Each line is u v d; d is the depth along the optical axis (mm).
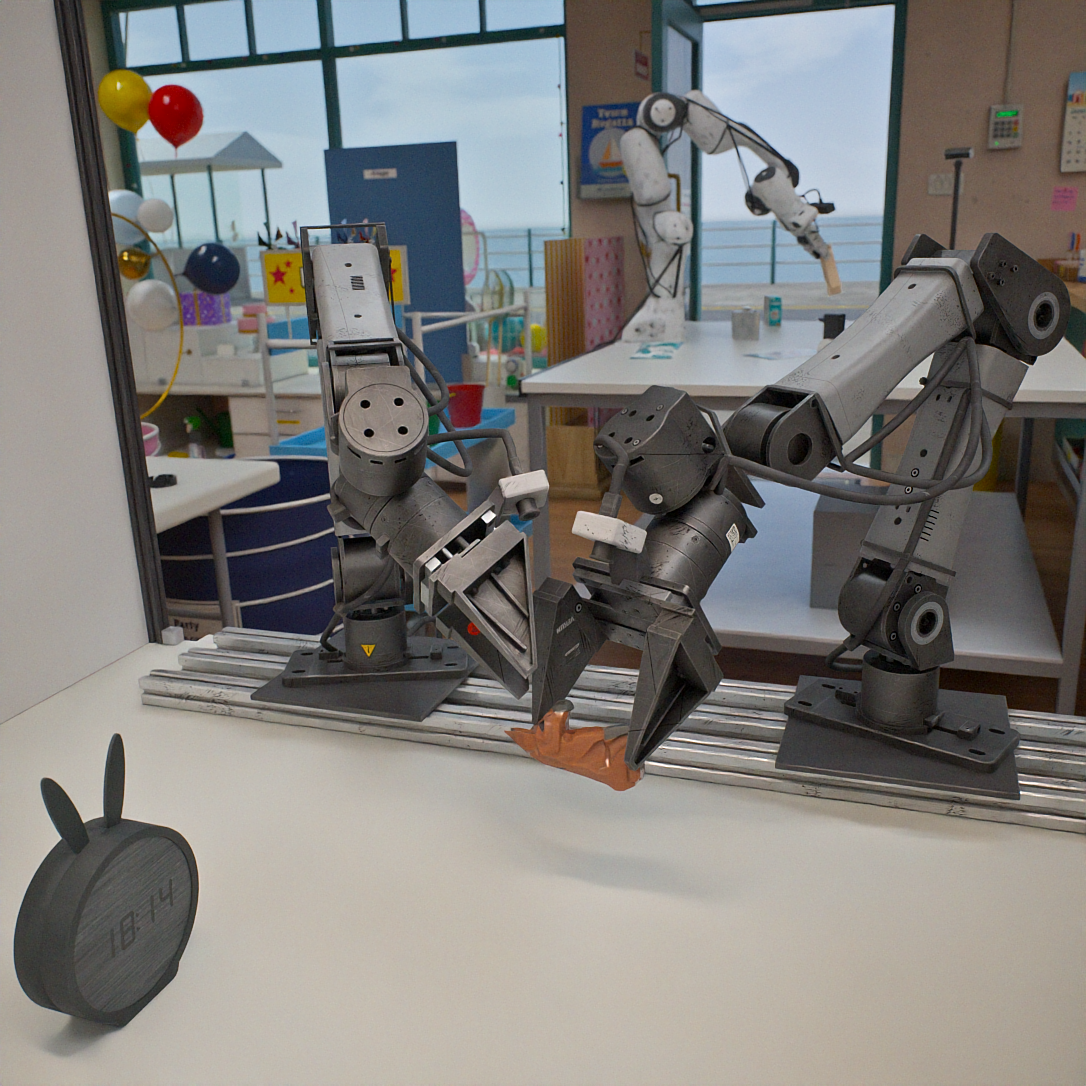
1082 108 4361
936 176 4613
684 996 682
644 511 758
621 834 865
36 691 1148
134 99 4961
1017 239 4589
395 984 702
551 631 752
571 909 773
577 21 4917
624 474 735
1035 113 4438
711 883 797
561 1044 646
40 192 1110
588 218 5154
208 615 2187
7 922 781
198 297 5543
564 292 4844
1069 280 3982
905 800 882
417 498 772
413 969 716
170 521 1838
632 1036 650
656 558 744
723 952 721
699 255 4995
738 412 813
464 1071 628
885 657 933
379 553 787
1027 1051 627
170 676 1138
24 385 1106
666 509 747
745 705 1053
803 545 3235
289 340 2952
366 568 1040
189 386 5415
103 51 5861
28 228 1098
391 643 1086
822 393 781
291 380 5501
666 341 3059
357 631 1077
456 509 781
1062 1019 651
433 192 4721
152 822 908
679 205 4236
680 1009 671
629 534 700
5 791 969
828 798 906
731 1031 651
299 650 1149
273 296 2930
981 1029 645
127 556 1268
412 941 744
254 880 821
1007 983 683
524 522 3848
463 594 724
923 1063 621
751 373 2582
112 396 1226
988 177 4558
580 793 930
